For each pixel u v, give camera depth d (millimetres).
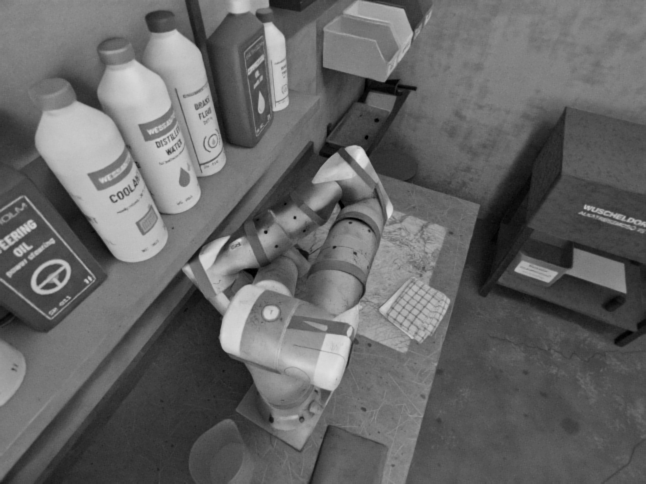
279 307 560
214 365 943
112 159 420
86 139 390
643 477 1564
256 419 851
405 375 935
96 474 787
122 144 436
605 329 2006
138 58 620
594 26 1525
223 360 952
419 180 2502
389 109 1759
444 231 1241
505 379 1827
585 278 1997
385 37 1273
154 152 508
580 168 1396
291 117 791
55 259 437
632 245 1481
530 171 1967
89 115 397
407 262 1157
